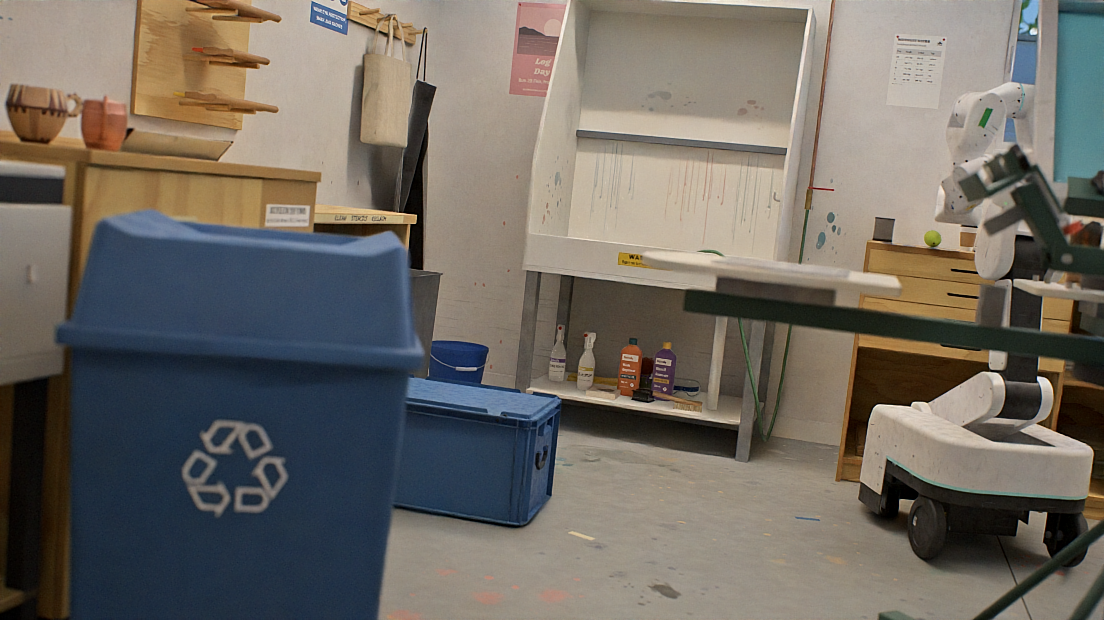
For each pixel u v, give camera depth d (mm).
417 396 3263
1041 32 2500
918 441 3273
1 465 2001
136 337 1528
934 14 4535
